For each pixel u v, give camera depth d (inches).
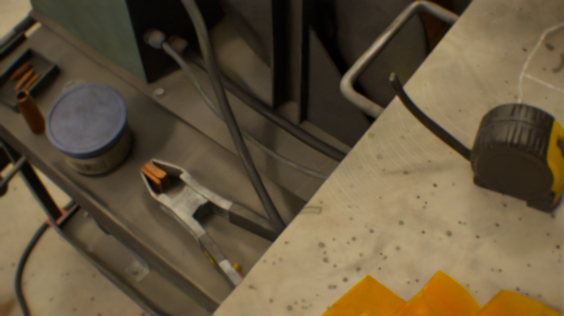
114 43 31.67
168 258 28.75
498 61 20.55
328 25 26.37
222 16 35.04
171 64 33.46
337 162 30.35
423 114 17.74
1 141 37.23
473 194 17.94
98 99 30.12
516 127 15.98
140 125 32.58
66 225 50.09
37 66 34.67
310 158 30.48
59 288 53.64
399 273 16.72
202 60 31.57
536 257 16.87
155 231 29.46
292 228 17.44
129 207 30.11
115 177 30.98
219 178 30.93
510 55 20.69
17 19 70.93
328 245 17.17
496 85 20.01
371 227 17.44
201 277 28.27
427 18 25.07
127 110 29.91
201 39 27.70
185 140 32.08
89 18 31.48
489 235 17.26
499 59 20.59
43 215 57.41
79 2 30.86
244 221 28.75
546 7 21.97
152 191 29.57
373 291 16.47
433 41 26.99
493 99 19.71
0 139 37.06
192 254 28.86
